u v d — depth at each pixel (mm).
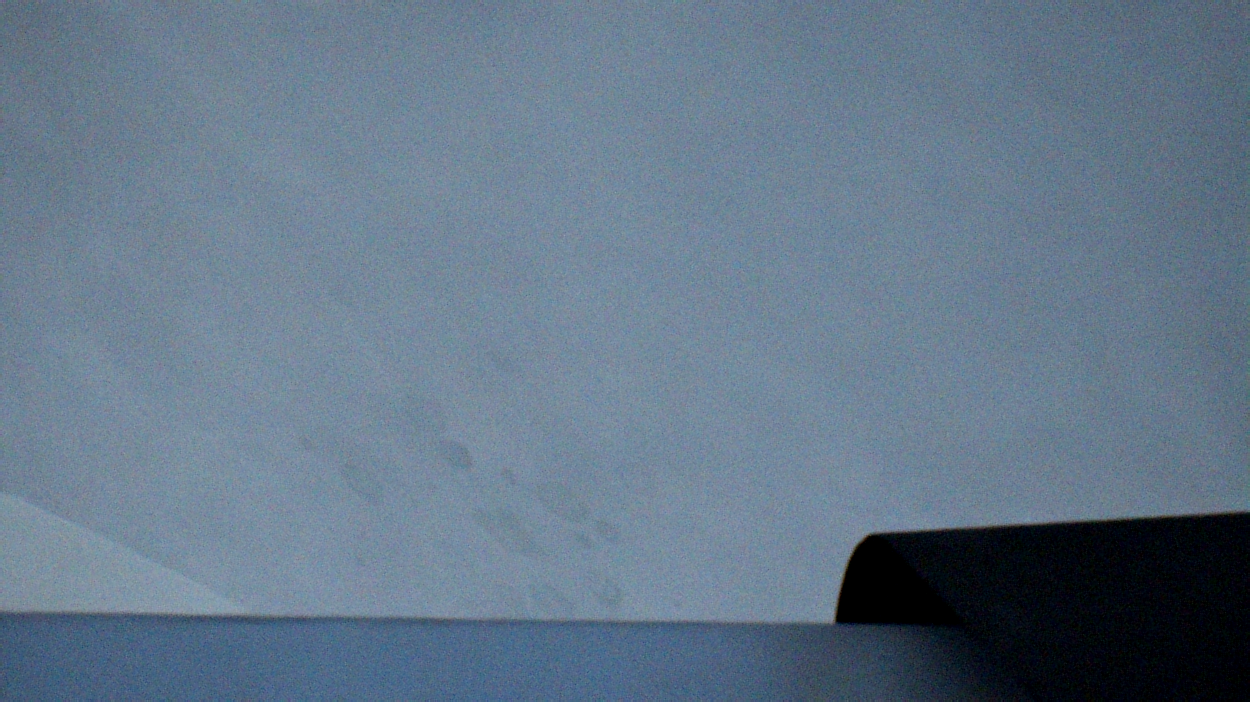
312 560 289
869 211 217
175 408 281
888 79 206
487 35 222
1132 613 51
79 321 277
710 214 225
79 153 257
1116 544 55
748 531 253
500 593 278
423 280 248
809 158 216
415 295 250
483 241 240
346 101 235
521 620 54
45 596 641
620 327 240
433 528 275
